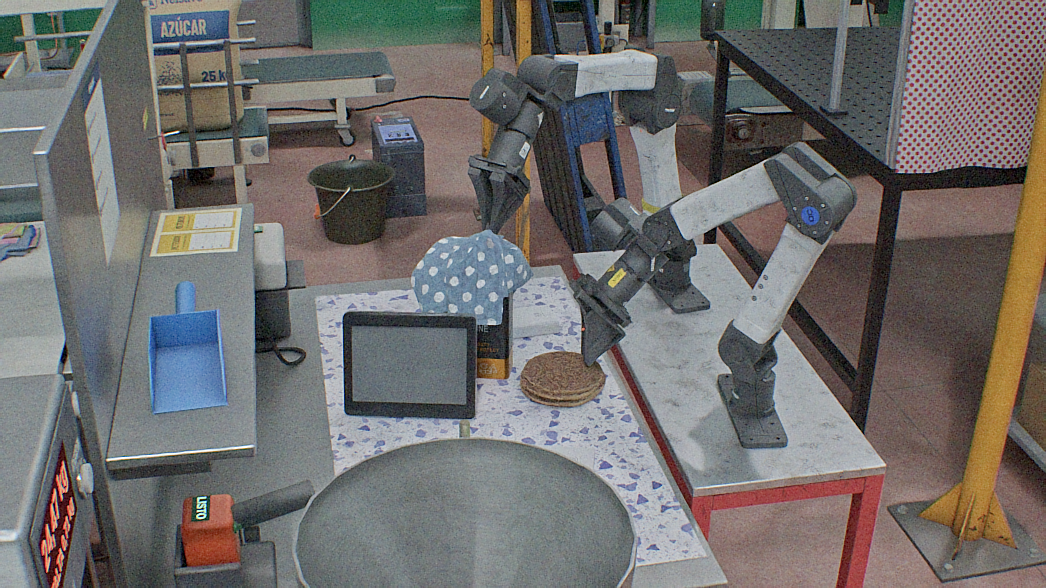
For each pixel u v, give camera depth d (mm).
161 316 1440
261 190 4909
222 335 1494
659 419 1816
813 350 3741
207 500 1442
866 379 3102
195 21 4373
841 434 1778
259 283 1982
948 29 2654
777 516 2984
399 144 4532
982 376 3596
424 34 6887
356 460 1721
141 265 1675
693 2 6911
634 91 1986
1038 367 2971
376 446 1754
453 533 1170
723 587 1492
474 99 1756
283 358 1938
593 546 1107
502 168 1755
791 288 1688
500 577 1158
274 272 1978
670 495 1650
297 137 5488
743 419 1798
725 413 1831
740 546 2879
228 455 1276
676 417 1821
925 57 2683
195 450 1267
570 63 1801
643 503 1633
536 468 1172
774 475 1685
